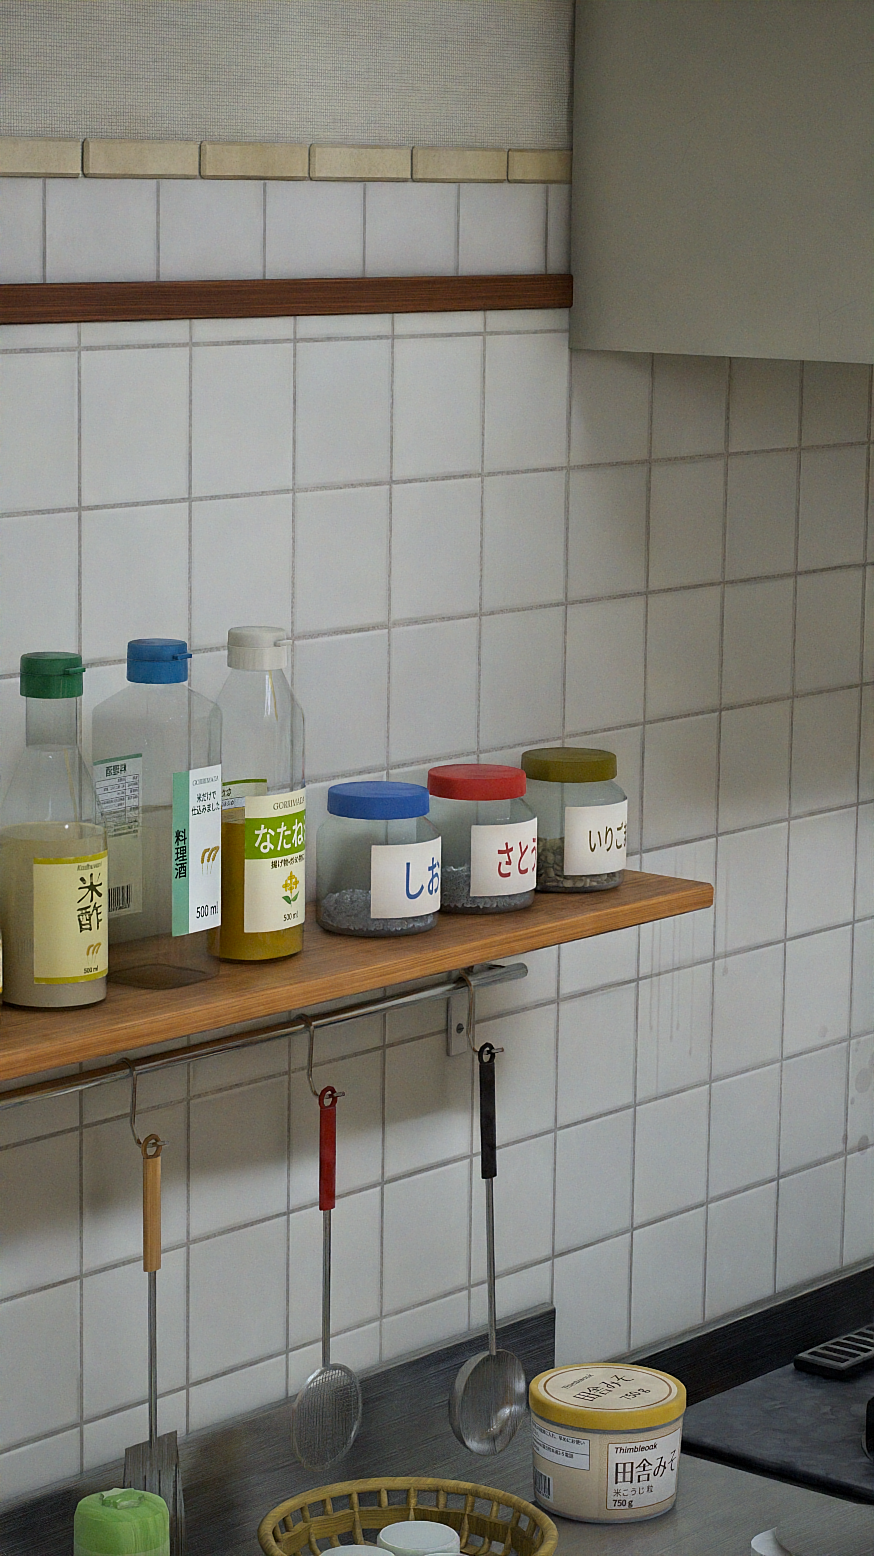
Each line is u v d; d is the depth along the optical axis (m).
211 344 2.531
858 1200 3.319
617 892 2.728
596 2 2.785
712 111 2.727
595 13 2.786
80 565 2.457
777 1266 3.227
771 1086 3.186
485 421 2.773
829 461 3.143
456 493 2.757
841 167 2.659
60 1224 2.516
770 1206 3.207
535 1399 2.752
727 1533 2.720
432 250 2.712
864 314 2.661
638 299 2.792
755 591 3.079
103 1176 2.544
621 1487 2.729
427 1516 2.687
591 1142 2.988
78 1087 2.447
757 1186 3.187
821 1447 2.914
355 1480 2.687
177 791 2.359
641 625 2.959
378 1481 2.690
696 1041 3.089
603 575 2.911
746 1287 3.192
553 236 2.821
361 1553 2.597
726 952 3.108
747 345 2.731
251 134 2.547
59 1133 2.505
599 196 2.804
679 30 2.738
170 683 2.368
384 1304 2.803
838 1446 2.917
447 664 2.772
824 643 3.169
